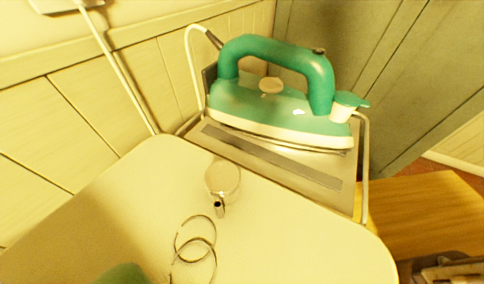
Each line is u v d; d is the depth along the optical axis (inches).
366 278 6.46
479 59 23.45
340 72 32.69
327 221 7.82
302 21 30.24
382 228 13.08
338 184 9.77
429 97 28.75
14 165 8.95
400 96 30.62
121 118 13.18
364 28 26.96
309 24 30.04
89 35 9.65
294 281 6.32
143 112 14.73
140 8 11.77
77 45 9.27
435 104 28.98
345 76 32.73
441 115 29.58
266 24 30.82
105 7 10.09
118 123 13.11
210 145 11.61
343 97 9.09
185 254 6.77
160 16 13.01
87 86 10.52
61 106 9.77
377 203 14.43
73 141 10.91
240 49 9.70
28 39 8.02
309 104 9.96
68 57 9.13
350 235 7.45
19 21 7.62
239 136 12.28
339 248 7.10
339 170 10.59
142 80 13.58
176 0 13.92
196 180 9.00
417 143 34.20
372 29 26.59
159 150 10.28
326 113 9.64
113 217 7.62
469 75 24.88
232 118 11.67
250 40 9.22
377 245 7.23
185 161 9.80
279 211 8.05
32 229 7.20
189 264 6.51
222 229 7.44
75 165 11.52
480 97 25.62
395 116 33.15
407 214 13.88
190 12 15.02
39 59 8.25
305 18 29.75
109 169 9.27
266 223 7.67
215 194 7.23
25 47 8.02
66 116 10.14
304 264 6.69
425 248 12.26
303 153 11.41
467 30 22.32
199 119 22.77
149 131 16.04
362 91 32.75
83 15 8.74
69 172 11.35
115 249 6.81
